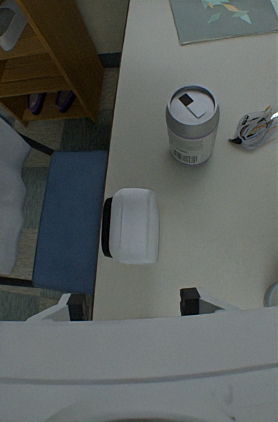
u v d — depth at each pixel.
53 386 0.080
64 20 0.889
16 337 0.102
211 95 0.302
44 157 1.318
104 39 1.179
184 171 0.413
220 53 0.447
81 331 0.107
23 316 1.172
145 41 0.478
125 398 0.058
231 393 0.075
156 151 0.427
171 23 0.478
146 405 0.055
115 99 0.460
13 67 1.138
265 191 0.388
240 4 0.459
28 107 1.263
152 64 0.463
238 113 0.419
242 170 0.400
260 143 0.398
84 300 0.159
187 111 0.305
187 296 0.154
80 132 1.314
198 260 0.384
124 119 0.448
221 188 0.399
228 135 0.414
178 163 0.417
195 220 0.396
